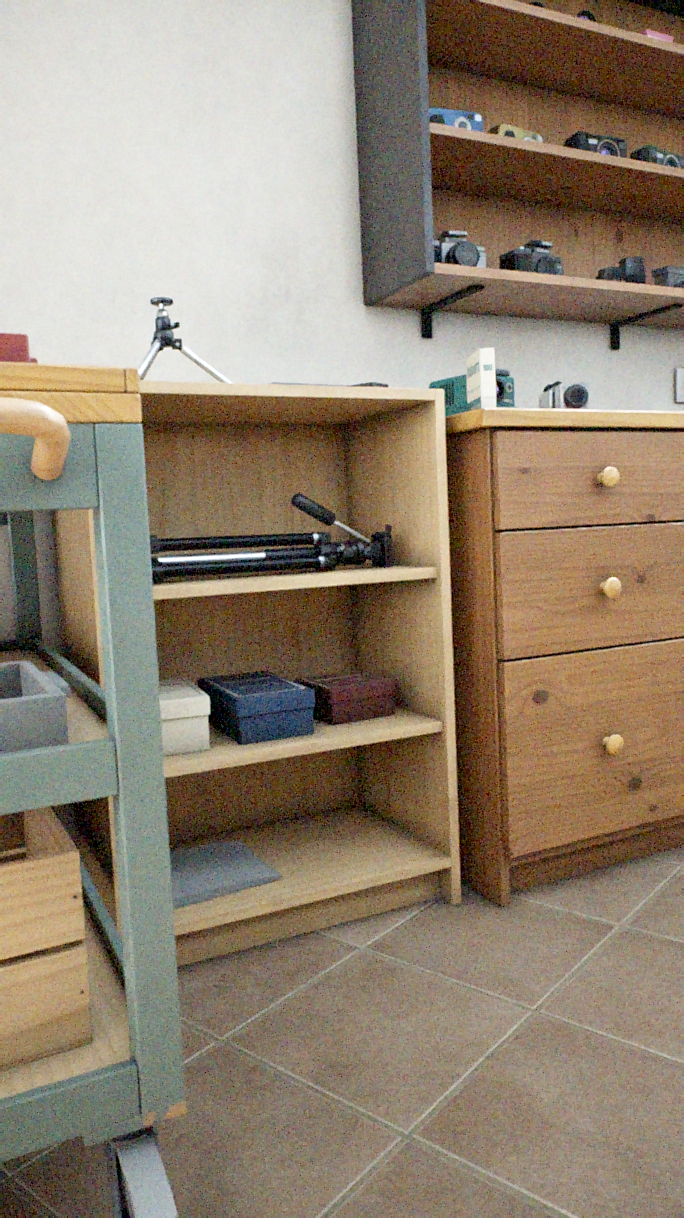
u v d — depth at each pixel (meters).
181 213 1.633
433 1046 1.132
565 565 1.514
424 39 1.551
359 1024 1.189
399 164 1.635
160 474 1.620
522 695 1.490
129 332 1.605
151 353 1.374
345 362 1.798
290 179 1.722
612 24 2.030
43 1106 0.734
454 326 1.907
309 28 1.721
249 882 1.446
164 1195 0.731
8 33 1.487
